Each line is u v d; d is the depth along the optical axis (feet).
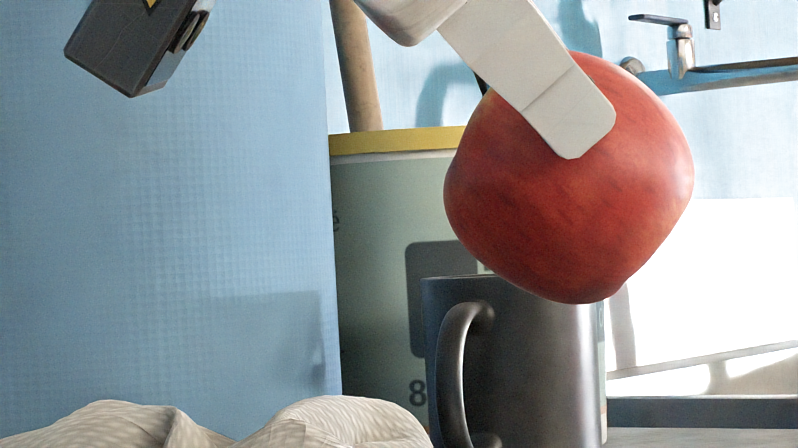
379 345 3.327
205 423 2.851
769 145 6.395
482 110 1.679
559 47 1.562
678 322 5.775
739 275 6.120
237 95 2.913
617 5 5.622
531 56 1.559
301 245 3.017
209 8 1.794
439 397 2.816
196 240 2.856
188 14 1.692
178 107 2.849
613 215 1.644
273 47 2.978
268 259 2.943
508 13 1.540
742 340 6.112
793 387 5.991
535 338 2.920
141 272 2.817
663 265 5.719
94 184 2.802
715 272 5.987
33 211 2.793
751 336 6.165
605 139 1.640
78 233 2.797
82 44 1.695
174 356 2.831
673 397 4.460
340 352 3.362
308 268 3.031
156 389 2.819
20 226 2.794
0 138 2.797
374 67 4.648
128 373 2.805
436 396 2.820
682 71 5.525
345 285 3.351
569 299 1.715
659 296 5.689
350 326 3.350
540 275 1.688
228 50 2.904
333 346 3.120
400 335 3.314
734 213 6.115
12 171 2.795
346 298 3.351
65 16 2.802
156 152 2.832
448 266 3.306
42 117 2.794
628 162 1.642
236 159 2.905
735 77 5.434
